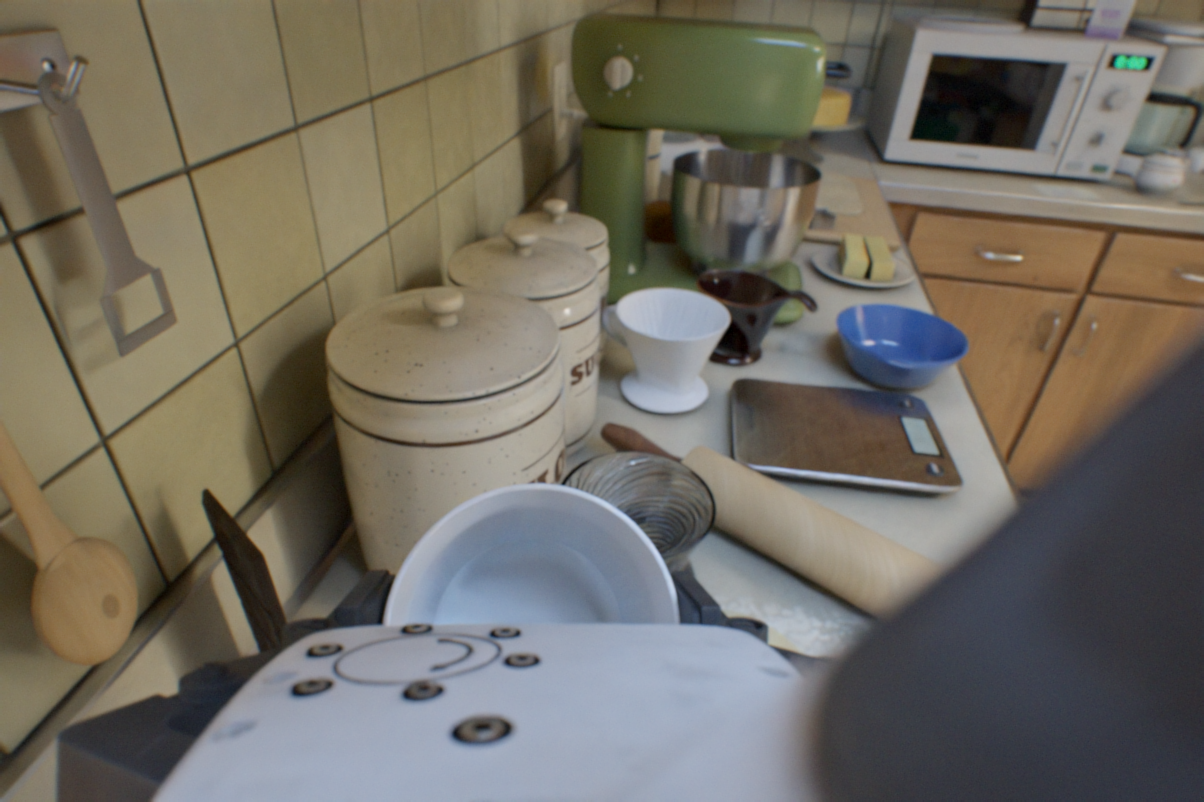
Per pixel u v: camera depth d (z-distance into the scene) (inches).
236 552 14.84
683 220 37.32
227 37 15.99
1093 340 68.16
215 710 5.48
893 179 64.54
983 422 31.47
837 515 22.52
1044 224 63.96
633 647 4.98
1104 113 62.50
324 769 3.21
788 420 29.29
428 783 3.04
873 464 27.03
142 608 15.99
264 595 14.67
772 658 5.09
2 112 11.25
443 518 7.58
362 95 21.95
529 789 2.99
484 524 8.61
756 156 41.01
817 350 36.47
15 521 12.65
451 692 4.01
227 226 16.89
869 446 28.00
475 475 18.08
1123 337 67.44
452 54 28.06
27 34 11.45
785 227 35.91
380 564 20.53
